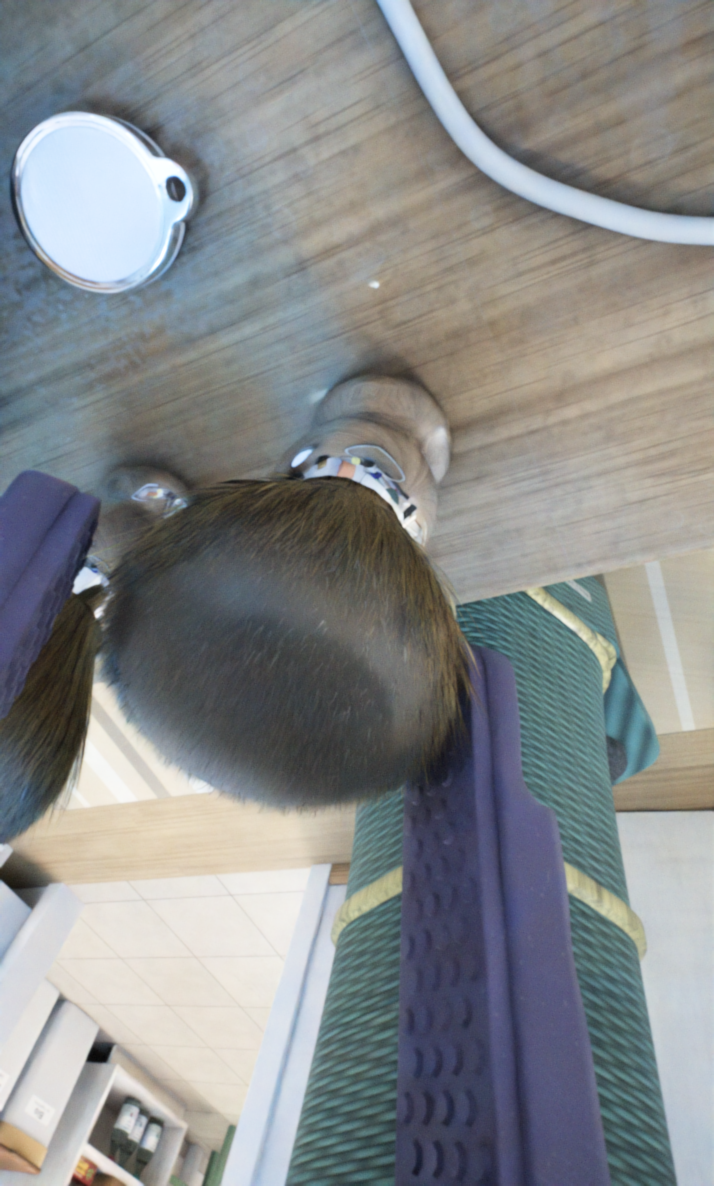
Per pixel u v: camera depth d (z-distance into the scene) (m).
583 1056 0.070
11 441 0.199
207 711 0.084
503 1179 0.060
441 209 0.143
